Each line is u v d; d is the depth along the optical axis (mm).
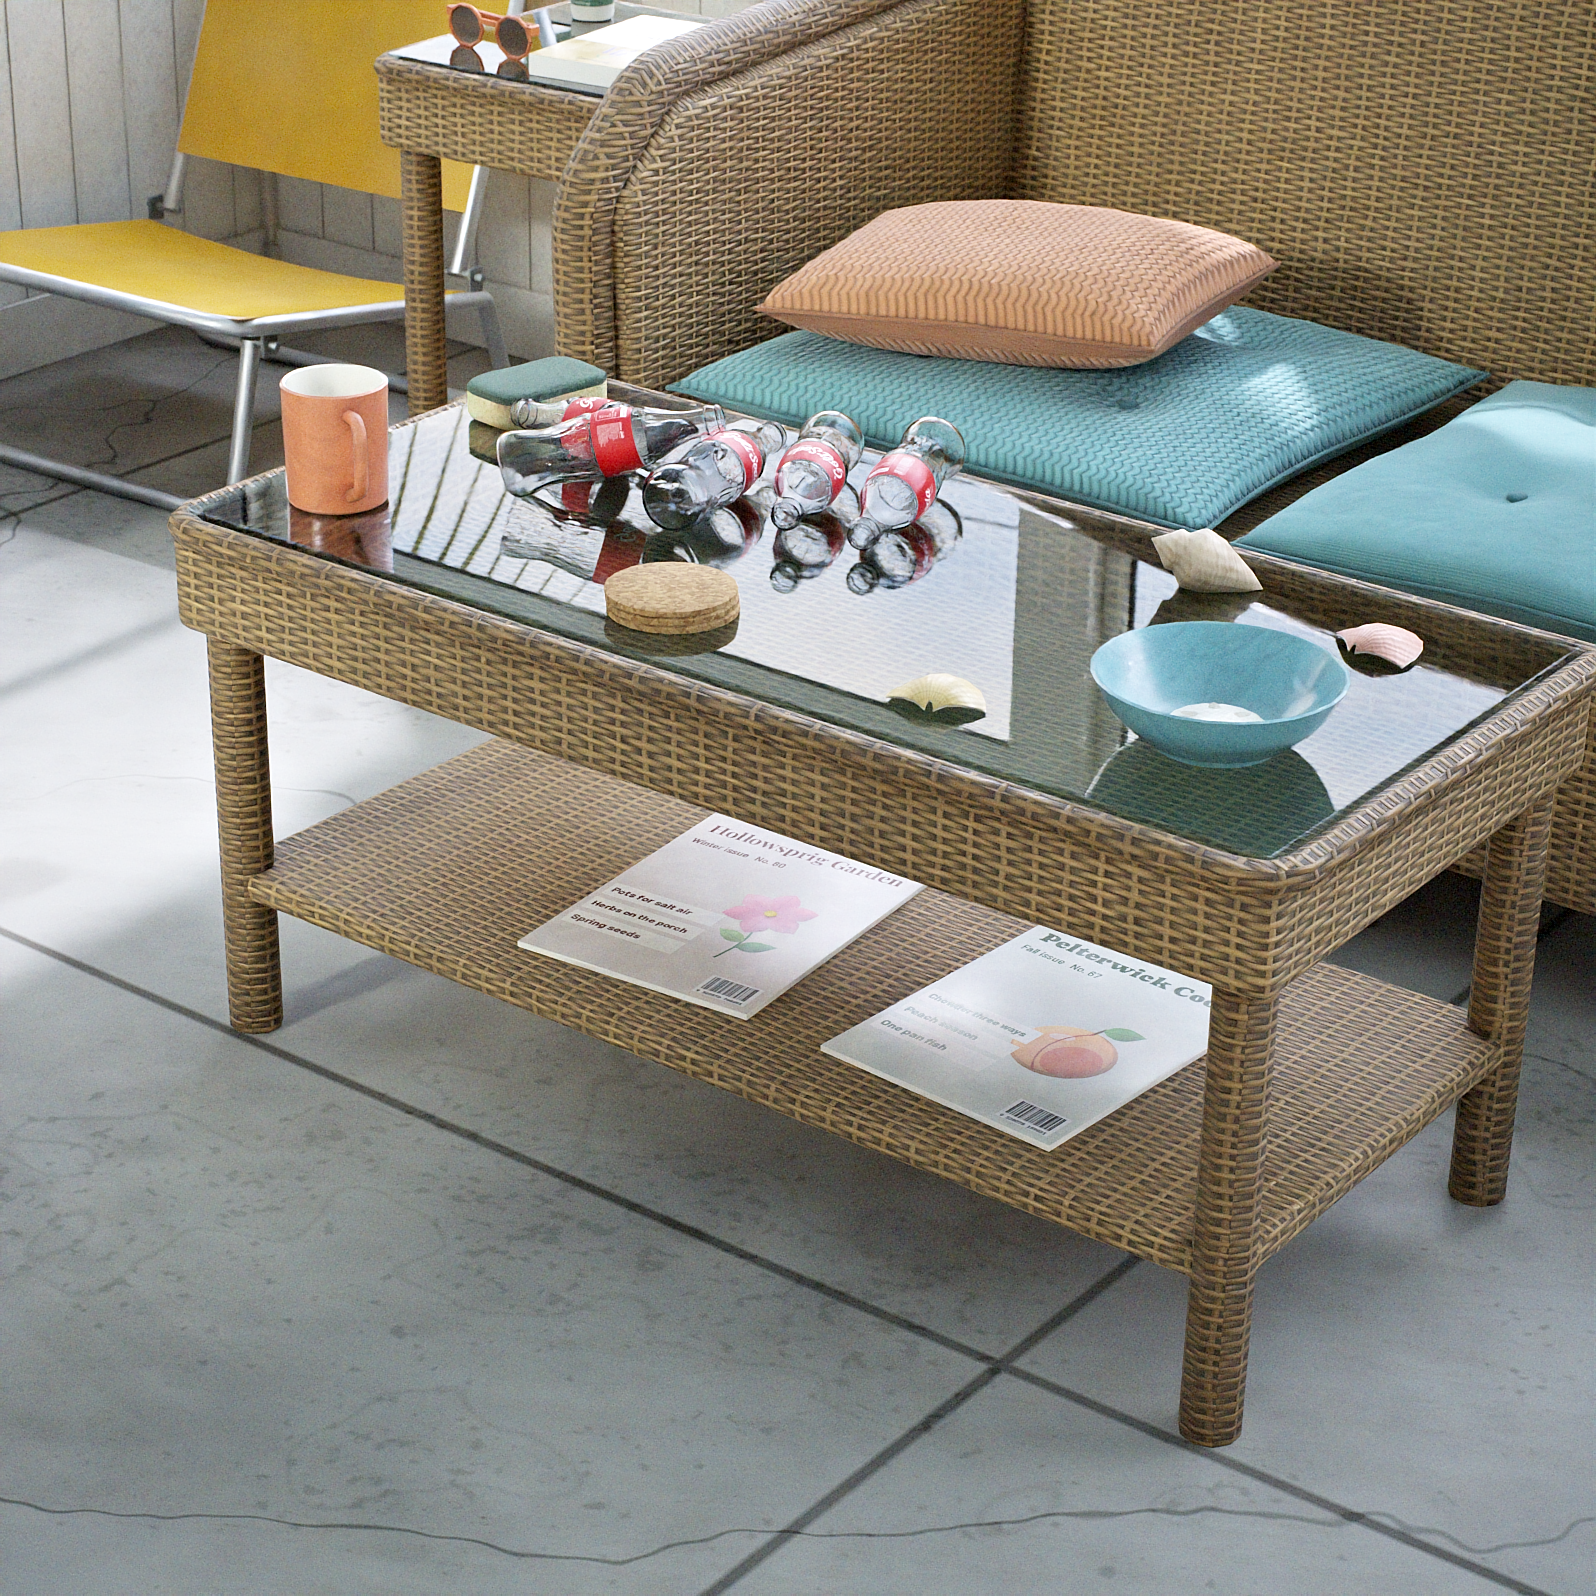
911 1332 2488
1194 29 3517
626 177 3208
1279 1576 2243
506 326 4439
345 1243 2580
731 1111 2761
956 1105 2480
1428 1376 2447
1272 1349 2475
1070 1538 2276
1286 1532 2285
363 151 4189
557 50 3561
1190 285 3161
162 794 3267
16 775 3300
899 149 3519
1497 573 2846
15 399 4271
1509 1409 2412
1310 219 3485
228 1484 2313
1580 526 2872
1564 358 3354
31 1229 2589
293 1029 2868
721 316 3357
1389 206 3429
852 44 3411
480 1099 2772
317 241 4596
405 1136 2719
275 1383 2418
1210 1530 2285
